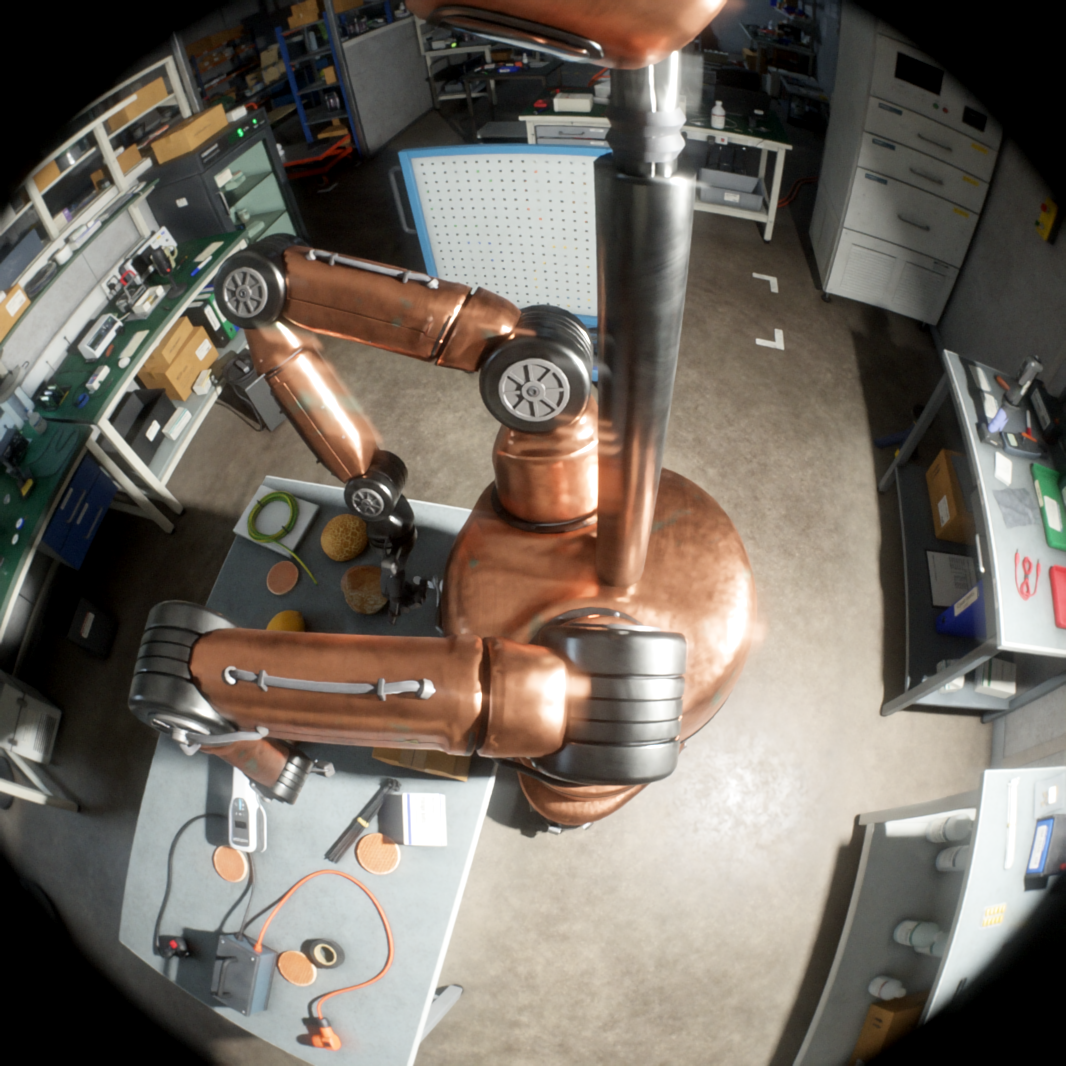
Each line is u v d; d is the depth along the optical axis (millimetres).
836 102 1951
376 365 2610
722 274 2796
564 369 529
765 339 2520
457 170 1561
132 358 1752
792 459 2168
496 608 611
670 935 1372
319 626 1125
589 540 630
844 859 1411
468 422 2375
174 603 362
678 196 232
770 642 1816
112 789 1653
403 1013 722
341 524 1178
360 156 4044
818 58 4176
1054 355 1327
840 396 2321
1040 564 1029
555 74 5286
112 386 1685
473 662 364
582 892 1474
